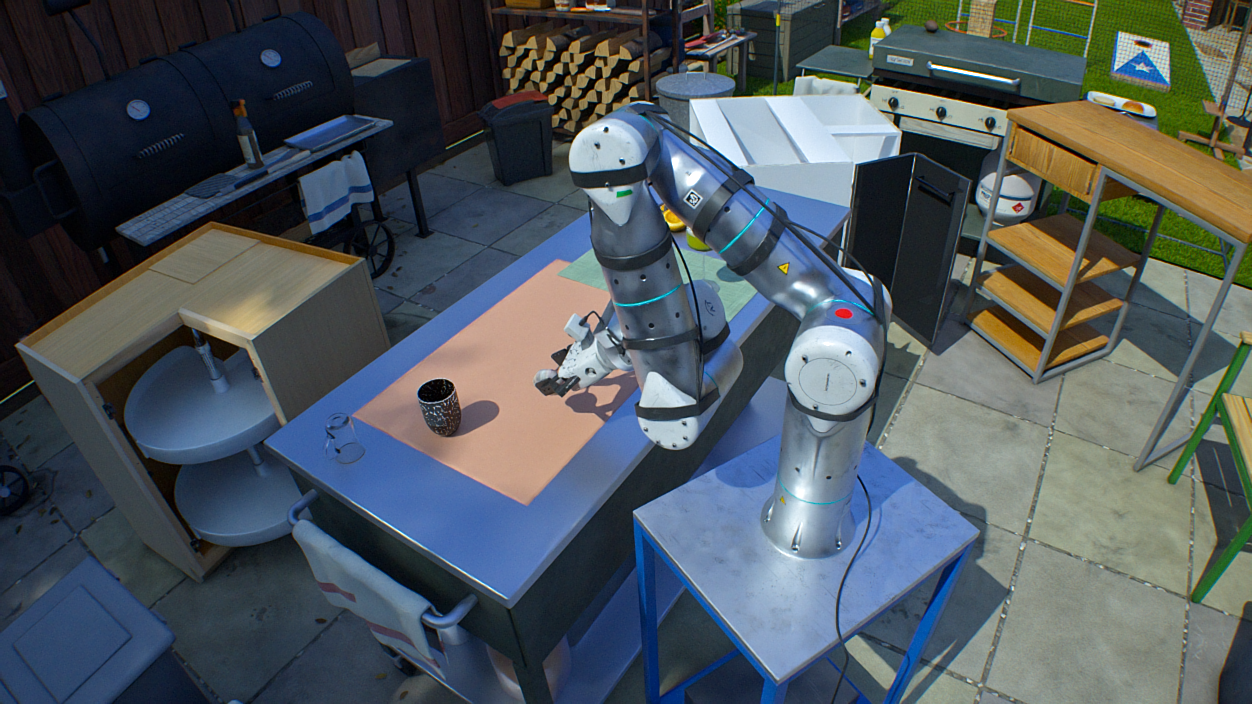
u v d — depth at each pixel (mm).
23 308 2968
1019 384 2757
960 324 3094
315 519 1493
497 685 1676
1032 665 1816
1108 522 2180
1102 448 2448
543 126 4301
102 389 2016
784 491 1101
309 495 1366
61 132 2198
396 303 3416
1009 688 1771
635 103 974
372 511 1212
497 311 1686
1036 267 2589
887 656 1887
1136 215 3921
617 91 4400
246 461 2315
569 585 1267
